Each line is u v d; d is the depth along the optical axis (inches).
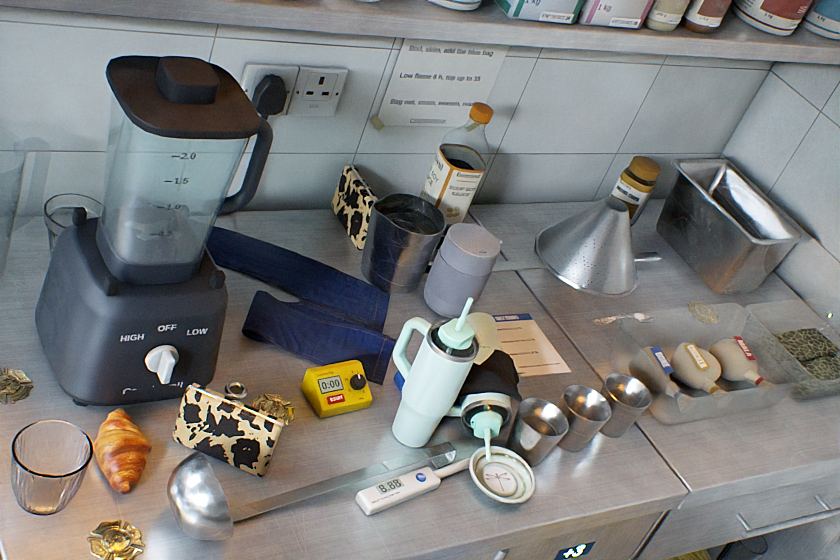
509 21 59.25
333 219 75.57
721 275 83.56
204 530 49.65
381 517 56.51
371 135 74.87
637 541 69.26
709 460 68.81
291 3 52.17
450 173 72.87
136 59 51.07
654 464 66.79
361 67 70.63
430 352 57.22
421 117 75.69
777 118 90.02
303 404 60.91
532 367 70.00
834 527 86.31
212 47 64.64
